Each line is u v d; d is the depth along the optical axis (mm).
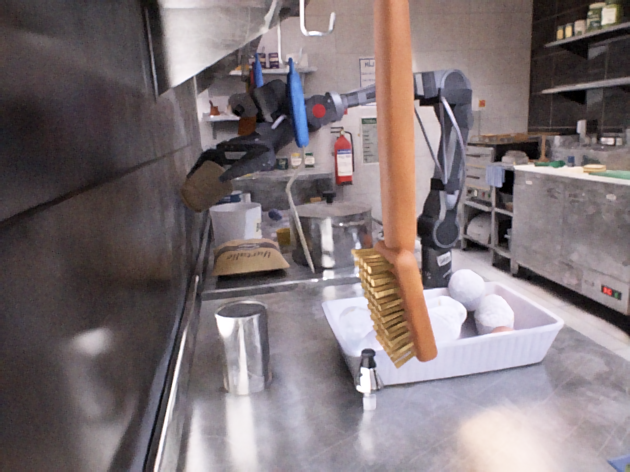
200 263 1153
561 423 570
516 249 3605
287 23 3896
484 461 514
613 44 3423
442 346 651
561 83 3986
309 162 4037
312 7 3906
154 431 552
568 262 3040
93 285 380
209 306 1009
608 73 3492
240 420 610
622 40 3344
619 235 2610
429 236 979
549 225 3187
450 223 962
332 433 575
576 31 3435
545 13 4098
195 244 1295
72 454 304
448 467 509
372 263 331
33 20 310
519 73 4362
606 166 3001
